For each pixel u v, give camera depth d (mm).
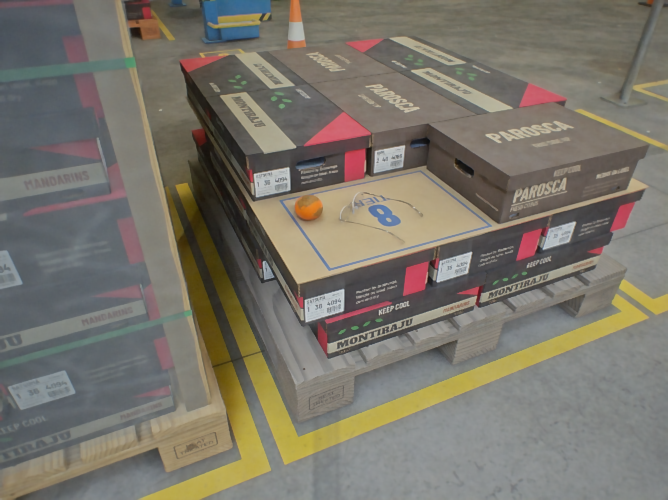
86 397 871
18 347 769
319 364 1094
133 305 815
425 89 1461
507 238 1135
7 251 680
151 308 874
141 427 988
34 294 726
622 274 1391
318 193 1204
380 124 1238
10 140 603
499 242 1130
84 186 676
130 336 837
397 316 1123
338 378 1100
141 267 968
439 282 1119
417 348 1166
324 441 1100
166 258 777
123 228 732
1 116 590
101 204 692
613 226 1296
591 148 1131
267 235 1077
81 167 661
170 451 1001
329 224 1092
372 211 1138
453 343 1246
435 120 1263
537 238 1184
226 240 1484
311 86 1482
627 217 1300
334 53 1778
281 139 1159
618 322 1413
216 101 1364
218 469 1045
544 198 1111
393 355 1140
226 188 1462
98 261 744
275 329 1181
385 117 1277
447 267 1101
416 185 1240
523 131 1209
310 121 1251
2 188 635
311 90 1446
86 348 814
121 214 712
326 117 1274
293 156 1138
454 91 1448
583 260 1326
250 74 1567
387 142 1227
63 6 552
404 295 1092
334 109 1321
